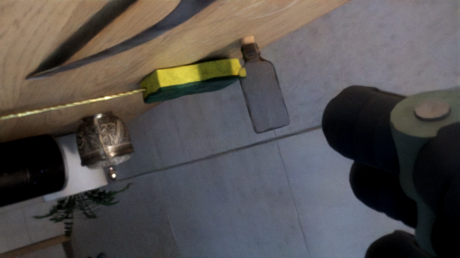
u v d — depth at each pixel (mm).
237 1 400
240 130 727
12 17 289
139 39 316
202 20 428
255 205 737
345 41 530
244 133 721
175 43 484
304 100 603
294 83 611
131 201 1152
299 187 645
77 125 879
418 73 464
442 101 68
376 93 78
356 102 77
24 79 445
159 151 967
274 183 688
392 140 70
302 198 645
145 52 484
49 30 334
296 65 601
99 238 1439
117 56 467
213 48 559
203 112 801
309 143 612
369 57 508
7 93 477
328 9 522
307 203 639
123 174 1156
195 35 475
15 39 330
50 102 592
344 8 521
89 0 302
